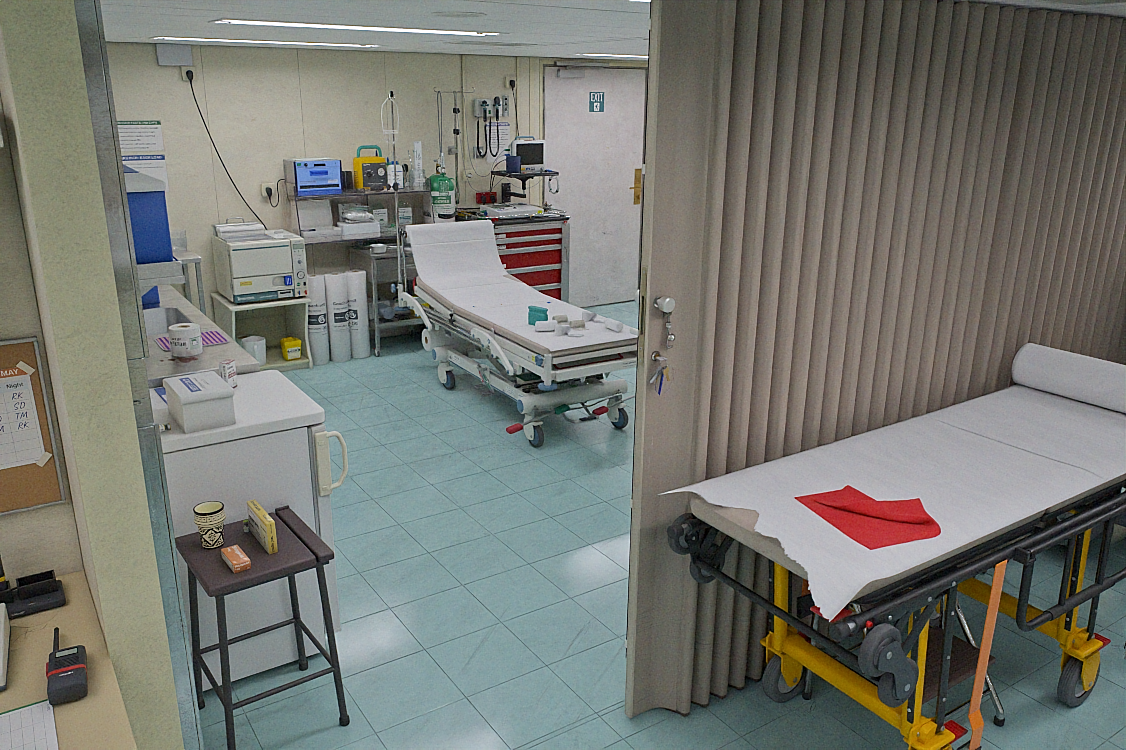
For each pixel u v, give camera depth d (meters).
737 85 2.147
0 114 1.684
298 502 2.729
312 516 2.768
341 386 5.599
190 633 2.647
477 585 3.355
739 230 2.248
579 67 7.092
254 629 2.760
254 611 2.744
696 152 2.173
